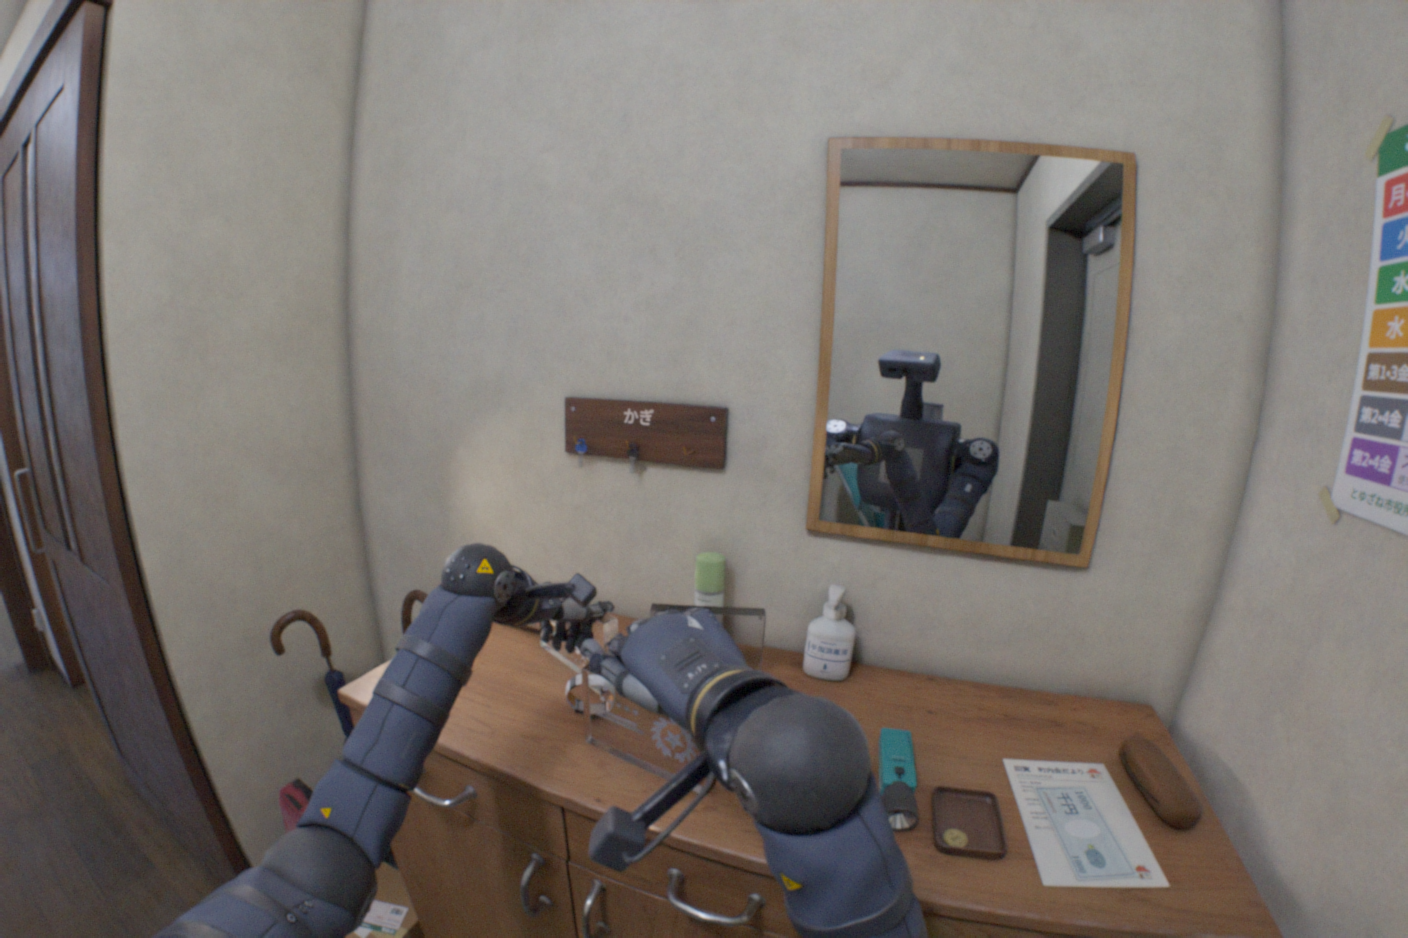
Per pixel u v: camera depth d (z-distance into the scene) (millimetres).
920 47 654
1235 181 540
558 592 545
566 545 1062
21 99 693
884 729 674
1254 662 545
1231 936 341
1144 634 719
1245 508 617
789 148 760
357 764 387
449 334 1060
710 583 884
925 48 652
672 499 959
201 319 839
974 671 833
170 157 707
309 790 985
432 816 720
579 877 626
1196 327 609
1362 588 381
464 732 672
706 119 791
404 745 411
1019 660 802
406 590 1279
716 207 821
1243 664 568
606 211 885
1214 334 601
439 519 1178
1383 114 330
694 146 808
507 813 644
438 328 1068
